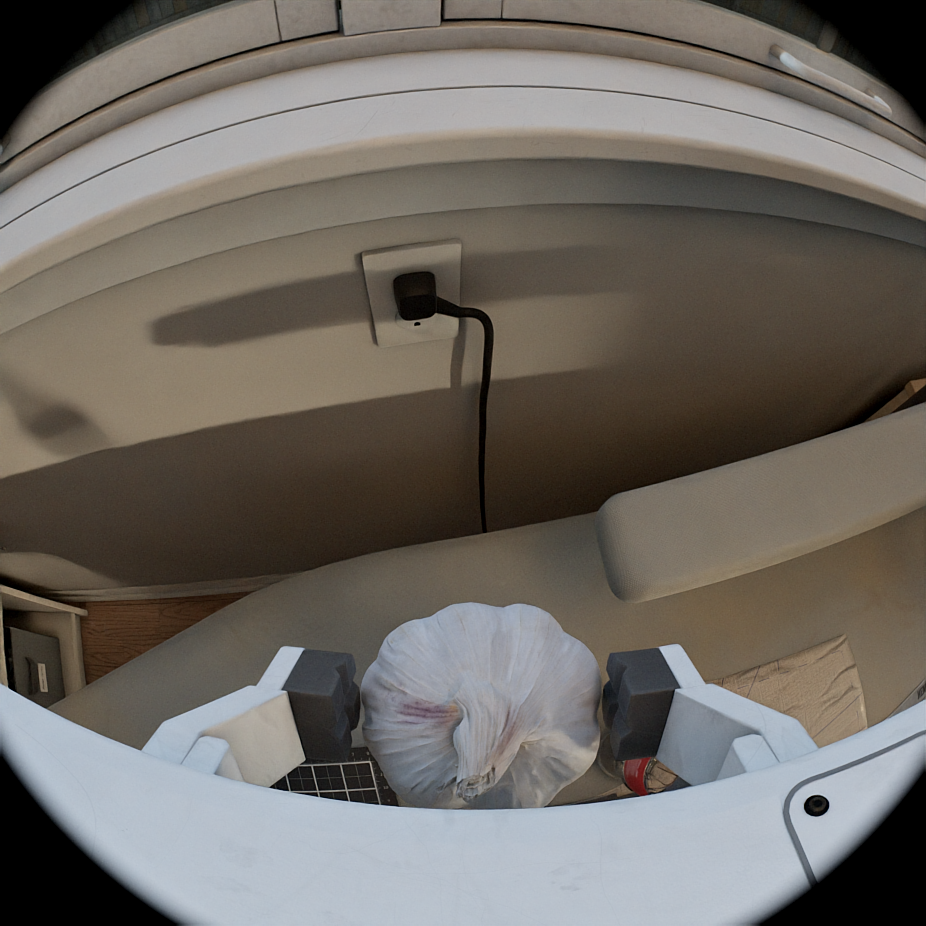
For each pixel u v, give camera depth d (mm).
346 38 223
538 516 1111
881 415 821
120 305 302
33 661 868
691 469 1022
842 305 484
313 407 508
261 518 795
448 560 424
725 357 569
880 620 398
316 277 341
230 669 374
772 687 376
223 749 58
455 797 77
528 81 226
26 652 865
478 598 412
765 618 405
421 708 81
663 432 773
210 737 60
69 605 1174
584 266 383
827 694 369
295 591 406
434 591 413
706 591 417
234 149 195
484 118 204
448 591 413
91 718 333
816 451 293
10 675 865
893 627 393
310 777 339
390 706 85
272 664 84
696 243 369
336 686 81
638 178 283
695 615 408
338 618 399
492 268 370
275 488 687
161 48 188
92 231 184
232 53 215
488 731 71
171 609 1212
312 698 77
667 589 260
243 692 74
